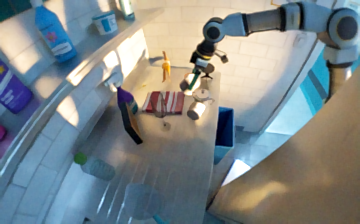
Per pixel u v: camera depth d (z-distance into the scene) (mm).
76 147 505
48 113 211
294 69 820
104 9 509
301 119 1628
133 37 799
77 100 490
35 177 312
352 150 88
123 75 786
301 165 179
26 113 200
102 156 580
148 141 622
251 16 292
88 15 439
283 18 253
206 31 353
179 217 415
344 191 75
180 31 837
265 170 337
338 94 147
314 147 166
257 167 428
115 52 671
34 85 271
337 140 119
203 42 390
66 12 342
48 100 208
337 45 209
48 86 253
